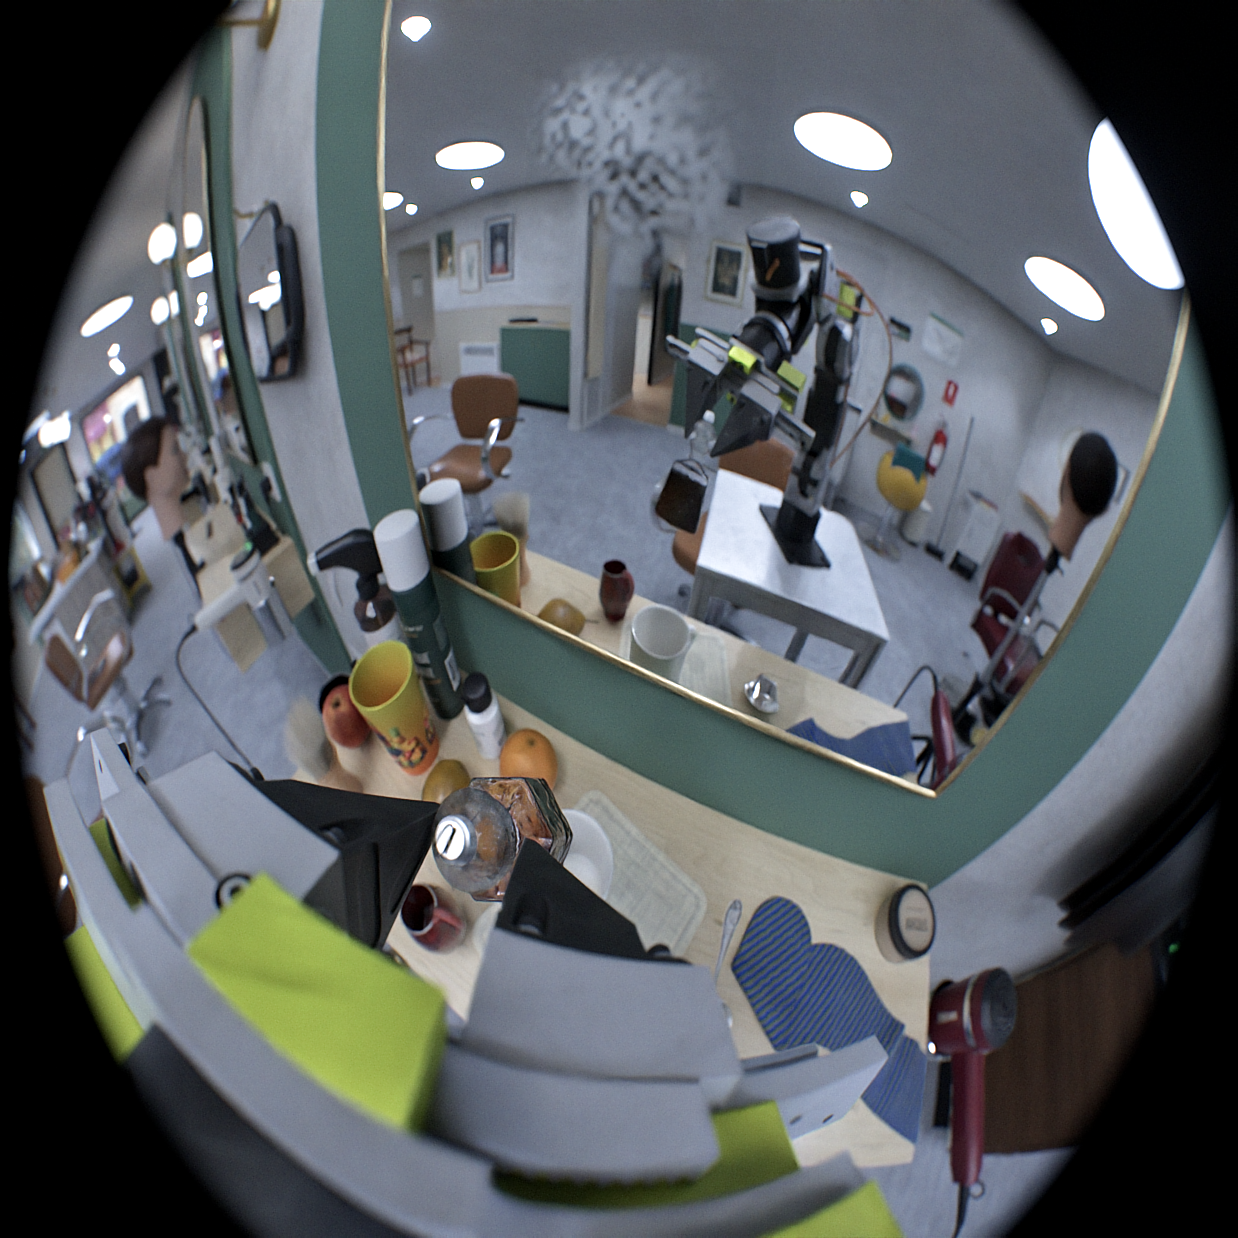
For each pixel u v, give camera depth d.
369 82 0.112
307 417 0.412
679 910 0.318
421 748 0.365
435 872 0.313
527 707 0.460
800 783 0.315
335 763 0.292
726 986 0.270
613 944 0.057
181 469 0.423
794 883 0.337
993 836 0.231
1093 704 0.119
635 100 0.101
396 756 0.348
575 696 0.395
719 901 0.327
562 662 0.373
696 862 0.355
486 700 0.362
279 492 0.587
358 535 0.329
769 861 0.356
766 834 0.377
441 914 0.226
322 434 0.412
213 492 1.005
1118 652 0.093
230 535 0.670
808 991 0.255
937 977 0.518
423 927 0.259
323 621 0.862
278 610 0.595
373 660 0.343
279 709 1.181
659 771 0.403
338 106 0.123
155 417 0.315
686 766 0.376
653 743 0.378
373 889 0.058
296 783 0.058
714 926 0.310
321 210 0.191
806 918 0.308
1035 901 0.257
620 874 0.340
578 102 0.107
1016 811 0.203
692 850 0.364
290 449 0.496
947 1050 0.170
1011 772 0.191
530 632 0.371
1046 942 0.284
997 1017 0.133
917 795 0.257
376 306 0.237
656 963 0.051
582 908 0.070
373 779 0.363
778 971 0.272
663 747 0.375
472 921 0.290
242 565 0.483
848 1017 0.230
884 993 0.239
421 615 0.339
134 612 1.204
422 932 0.218
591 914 0.068
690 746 0.355
